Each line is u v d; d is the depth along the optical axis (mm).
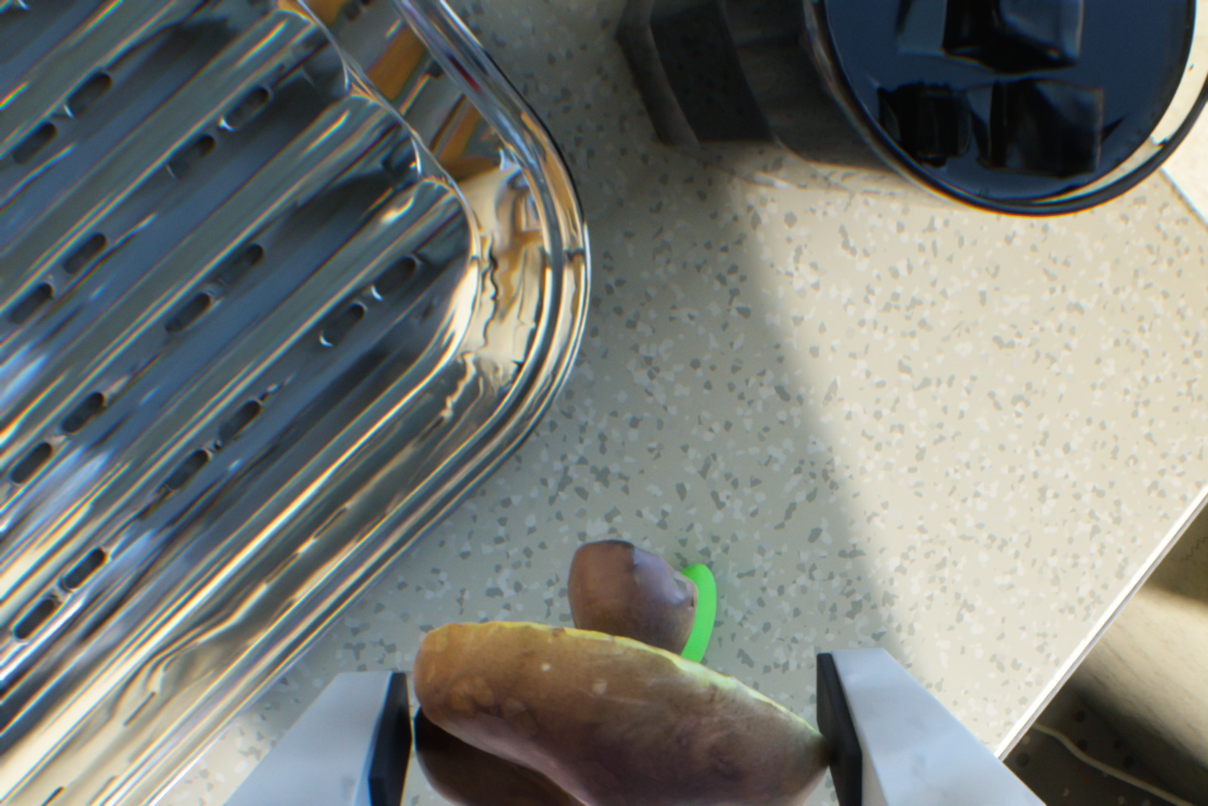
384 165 414
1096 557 522
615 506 463
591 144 435
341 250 418
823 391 476
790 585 487
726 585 480
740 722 228
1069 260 494
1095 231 495
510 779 247
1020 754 1546
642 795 232
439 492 419
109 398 403
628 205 443
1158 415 518
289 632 414
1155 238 502
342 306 418
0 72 375
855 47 330
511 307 424
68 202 390
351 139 409
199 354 410
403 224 420
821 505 485
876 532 493
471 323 431
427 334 431
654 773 230
